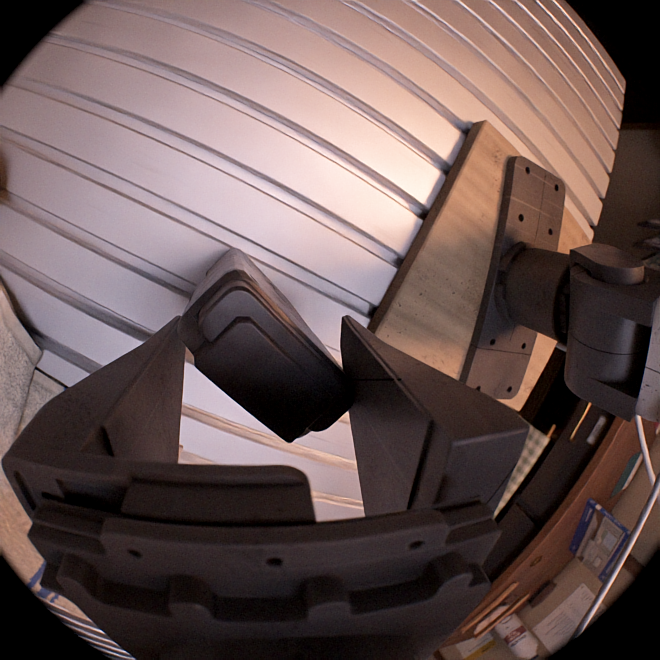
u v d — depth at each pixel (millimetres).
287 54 193
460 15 209
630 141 1150
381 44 205
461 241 245
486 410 72
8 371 172
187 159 198
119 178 190
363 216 240
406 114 226
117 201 192
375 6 193
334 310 253
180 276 218
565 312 198
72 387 67
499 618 650
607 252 165
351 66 206
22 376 180
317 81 212
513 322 256
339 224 249
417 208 261
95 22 141
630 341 133
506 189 240
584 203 296
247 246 236
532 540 668
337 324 256
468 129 244
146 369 83
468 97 233
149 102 179
